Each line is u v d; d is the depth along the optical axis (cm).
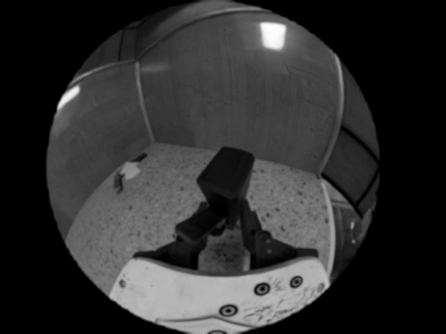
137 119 52.4
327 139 19.9
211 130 43.7
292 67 13.4
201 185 5.0
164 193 30.9
